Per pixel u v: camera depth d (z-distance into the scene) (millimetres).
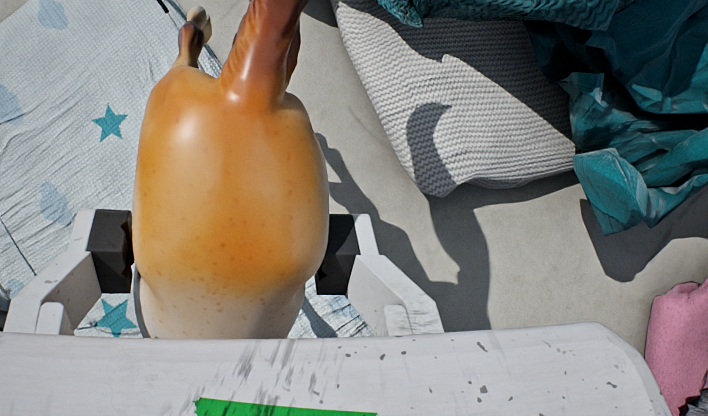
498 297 313
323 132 296
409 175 291
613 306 327
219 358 105
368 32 282
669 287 335
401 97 277
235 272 125
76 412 90
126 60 277
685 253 338
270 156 125
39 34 268
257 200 124
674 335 304
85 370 96
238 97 122
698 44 271
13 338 98
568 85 272
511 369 115
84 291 130
